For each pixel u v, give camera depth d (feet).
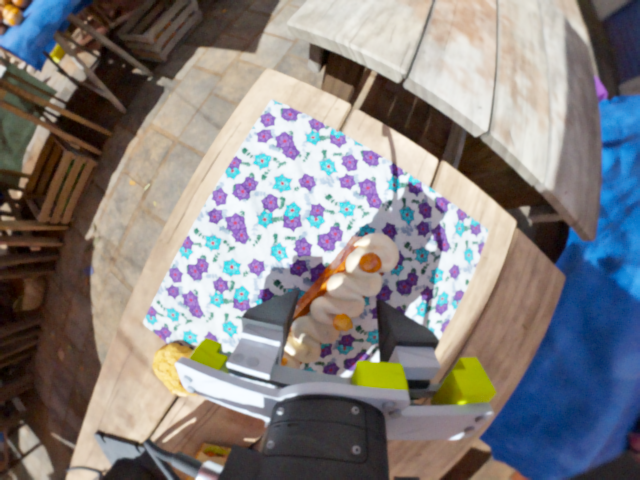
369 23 0.595
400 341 0.288
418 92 0.592
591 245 1.197
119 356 0.663
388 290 0.586
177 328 0.648
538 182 0.471
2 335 2.344
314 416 0.186
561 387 0.864
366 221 0.618
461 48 0.542
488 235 0.556
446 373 0.525
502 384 0.457
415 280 0.578
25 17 1.262
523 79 0.494
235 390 0.264
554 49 0.475
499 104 0.504
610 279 0.847
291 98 0.695
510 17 0.525
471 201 0.580
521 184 0.719
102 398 0.649
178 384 0.554
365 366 0.247
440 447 0.455
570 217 0.429
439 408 0.180
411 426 0.187
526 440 0.827
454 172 0.599
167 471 0.171
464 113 0.526
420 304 0.566
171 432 0.598
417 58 0.564
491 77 0.516
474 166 2.356
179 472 0.563
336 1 0.622
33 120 2.043
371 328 0.578
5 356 2.420
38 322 3.305
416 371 0.242
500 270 0.547
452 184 0.596
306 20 0.622
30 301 3.085
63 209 3.452
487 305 0.533
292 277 0.626
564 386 0.842
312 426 0.173
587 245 1.256
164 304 0.662
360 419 0.174
